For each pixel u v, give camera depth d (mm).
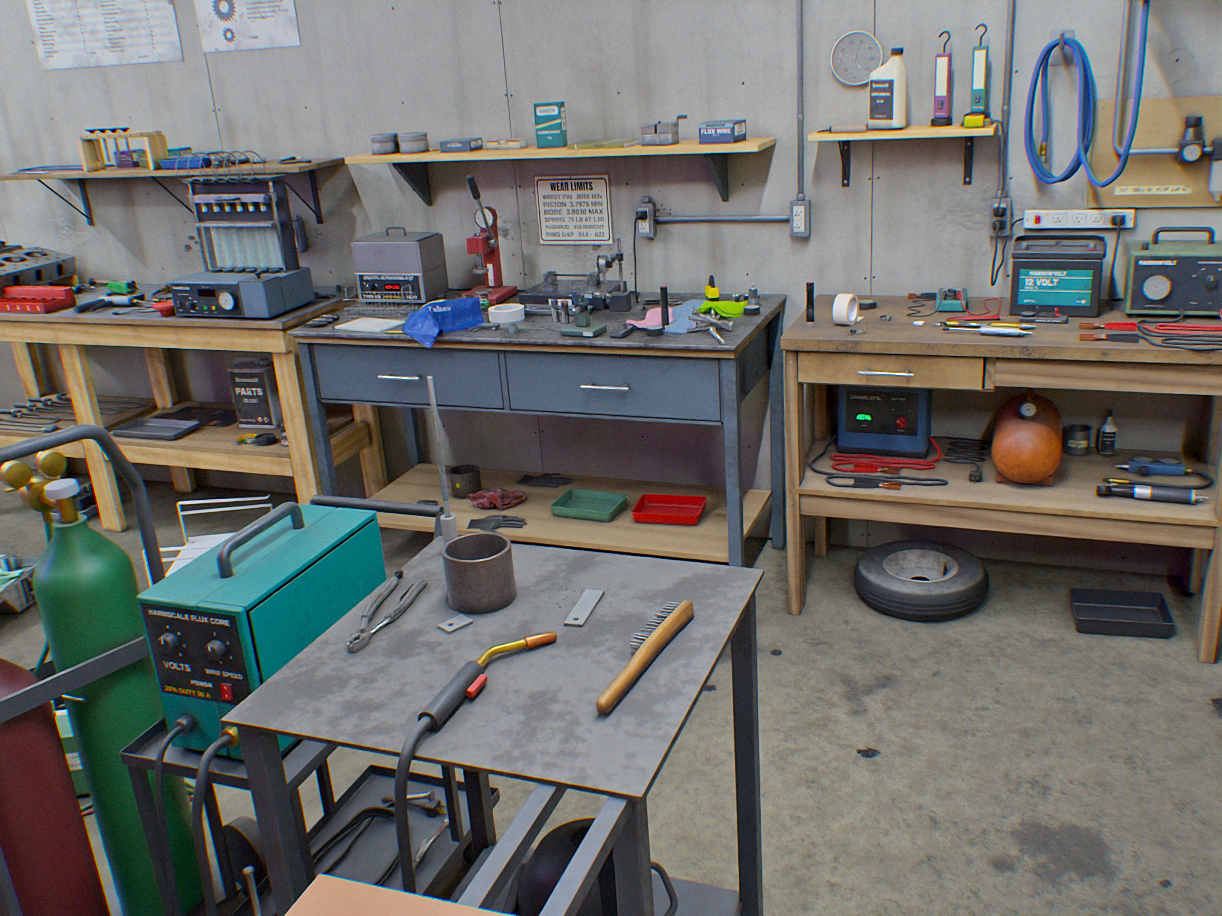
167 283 4437
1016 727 2868
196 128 4259
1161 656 3135
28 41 4393
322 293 4179
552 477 4103
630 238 3798
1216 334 2885
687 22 3484
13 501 4879
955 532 3757
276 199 3813
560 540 3605
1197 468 3280
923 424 3452
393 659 1618
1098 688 3008
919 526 3795
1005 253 3392
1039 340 2960
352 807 2526
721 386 3199
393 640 1670
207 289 3842
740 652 1826
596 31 3593
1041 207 3311
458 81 3819
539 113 3607
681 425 3977
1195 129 3043
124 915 2364
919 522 3249
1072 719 2885
